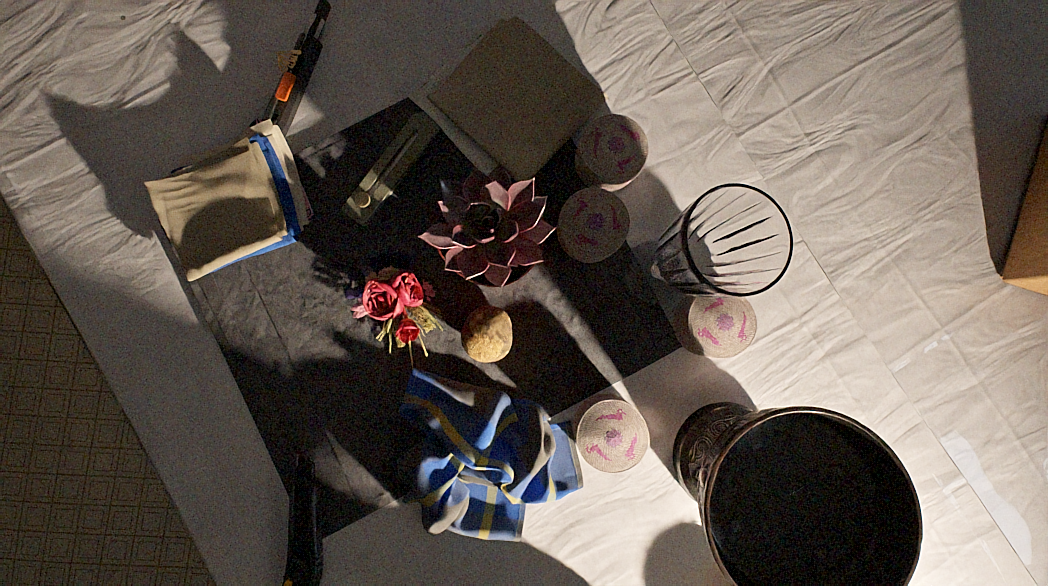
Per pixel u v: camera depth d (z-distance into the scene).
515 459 0.447
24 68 0.490
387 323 0.456
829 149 0.485
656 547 0.456
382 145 0.480
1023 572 0.453
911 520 0.330
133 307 0.472
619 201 0.435
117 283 0.474
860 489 0.356
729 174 0.483
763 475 0.359
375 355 0.464
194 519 0.458
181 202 0.457
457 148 0.480
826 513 0.357
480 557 0.455
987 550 0.456
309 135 0.486
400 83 0.490
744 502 0.357
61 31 0.493
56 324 1.209
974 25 0.494
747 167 0.482
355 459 0.457
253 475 0.460
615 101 0.488
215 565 0.454
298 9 0.495
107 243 0.477
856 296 0.473
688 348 0.459
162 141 0.485
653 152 0.484
